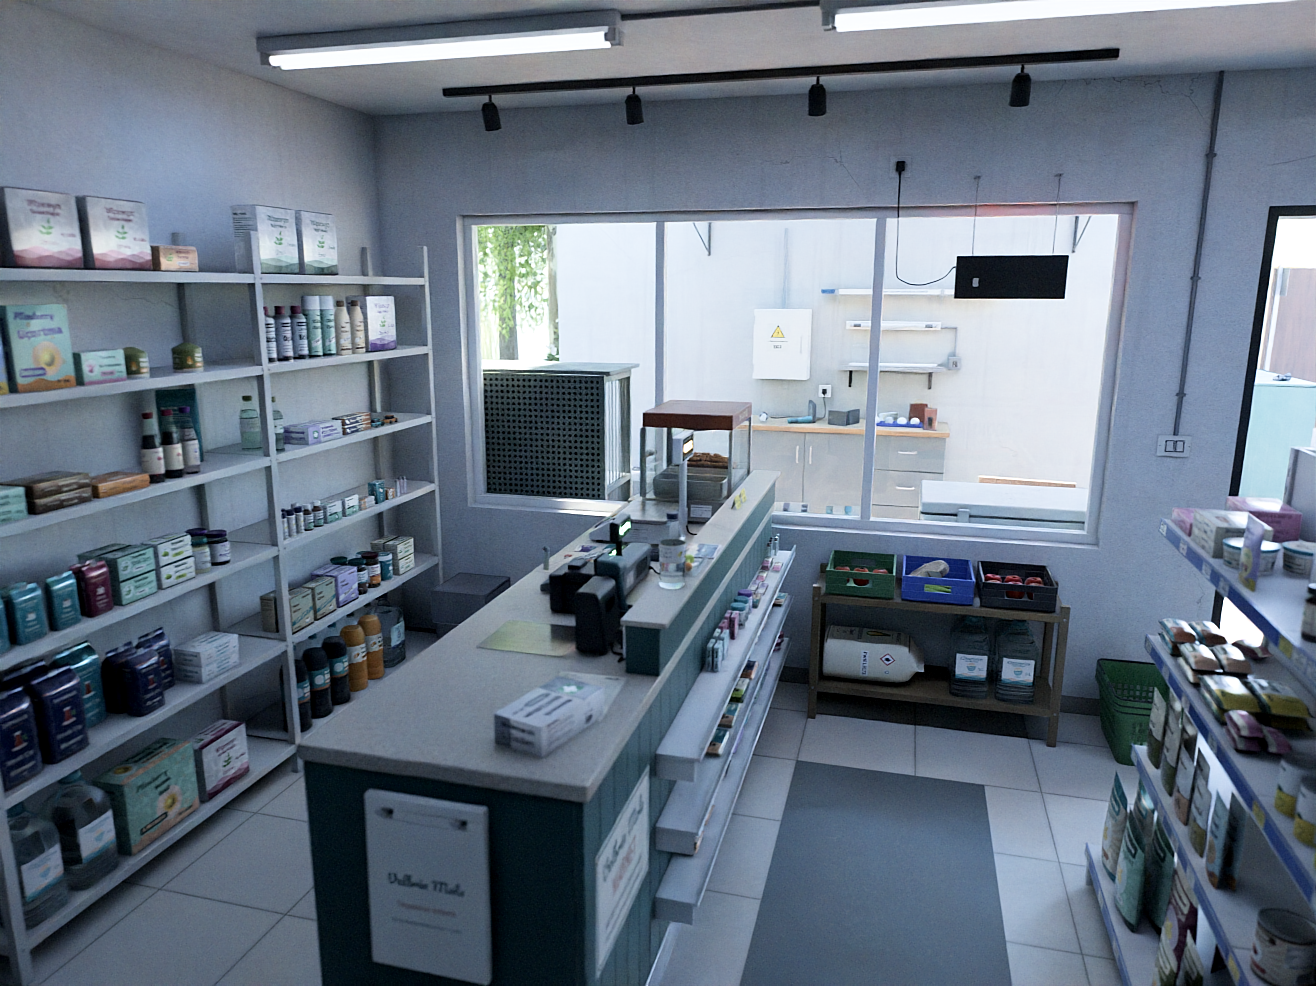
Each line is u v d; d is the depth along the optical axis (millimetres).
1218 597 3868
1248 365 3662
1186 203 3602
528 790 1806
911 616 4226
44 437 2822
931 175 3820
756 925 2745
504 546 4699
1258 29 2919
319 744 1930
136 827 2864
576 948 1868
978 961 2600
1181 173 3586
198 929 2727
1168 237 3642
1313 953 1804
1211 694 2217
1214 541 2263
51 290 2814
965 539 4100
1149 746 2707
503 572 4732
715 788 2536
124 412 3104
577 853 1819
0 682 2731
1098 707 4091
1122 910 2544
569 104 4125
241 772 3319
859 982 2520
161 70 3167
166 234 3232
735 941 2681
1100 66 3407
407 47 2916
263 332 3259
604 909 1967
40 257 2435
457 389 4585
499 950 1919
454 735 1970
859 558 4233
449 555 4794
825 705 4202
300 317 3493
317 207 4032
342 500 3837
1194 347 3699
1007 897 2877
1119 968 2424
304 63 3074
